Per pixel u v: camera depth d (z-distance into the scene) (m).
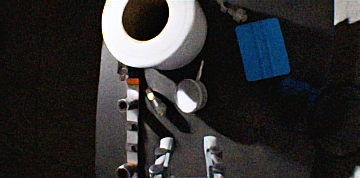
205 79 0.382
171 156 0.206
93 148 1.641
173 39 0.283
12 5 1.911
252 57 0.354
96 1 1.583
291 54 0.341
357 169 0.319
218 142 0.380
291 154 0.345
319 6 0.322
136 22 0.349
